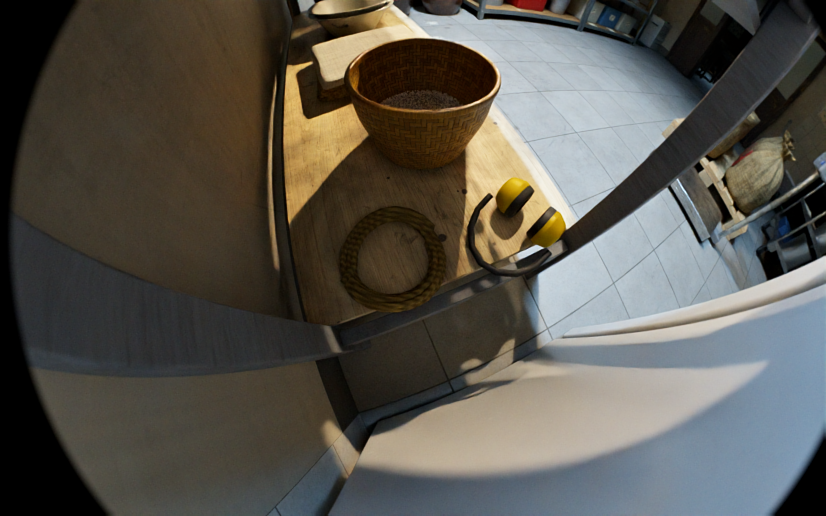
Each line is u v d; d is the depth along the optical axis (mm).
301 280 362
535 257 428
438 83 481
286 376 284
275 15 670
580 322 607
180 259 161
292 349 193
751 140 1370
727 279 707
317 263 376
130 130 97
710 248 767
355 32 689
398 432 348
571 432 168
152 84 117
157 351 56
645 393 152
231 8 284
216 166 262
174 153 168
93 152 56
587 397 214
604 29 1669
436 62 442
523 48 1242
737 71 81
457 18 1385
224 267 238
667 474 60
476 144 503
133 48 72
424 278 374
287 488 148
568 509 81
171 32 125
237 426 145
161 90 135
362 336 353
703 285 682
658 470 68
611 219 319
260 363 137
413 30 746
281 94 689
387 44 380
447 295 390
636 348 247
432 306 381
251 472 122
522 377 399
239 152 343
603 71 1294
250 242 326
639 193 257
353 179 445
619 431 129
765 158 499
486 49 1172
